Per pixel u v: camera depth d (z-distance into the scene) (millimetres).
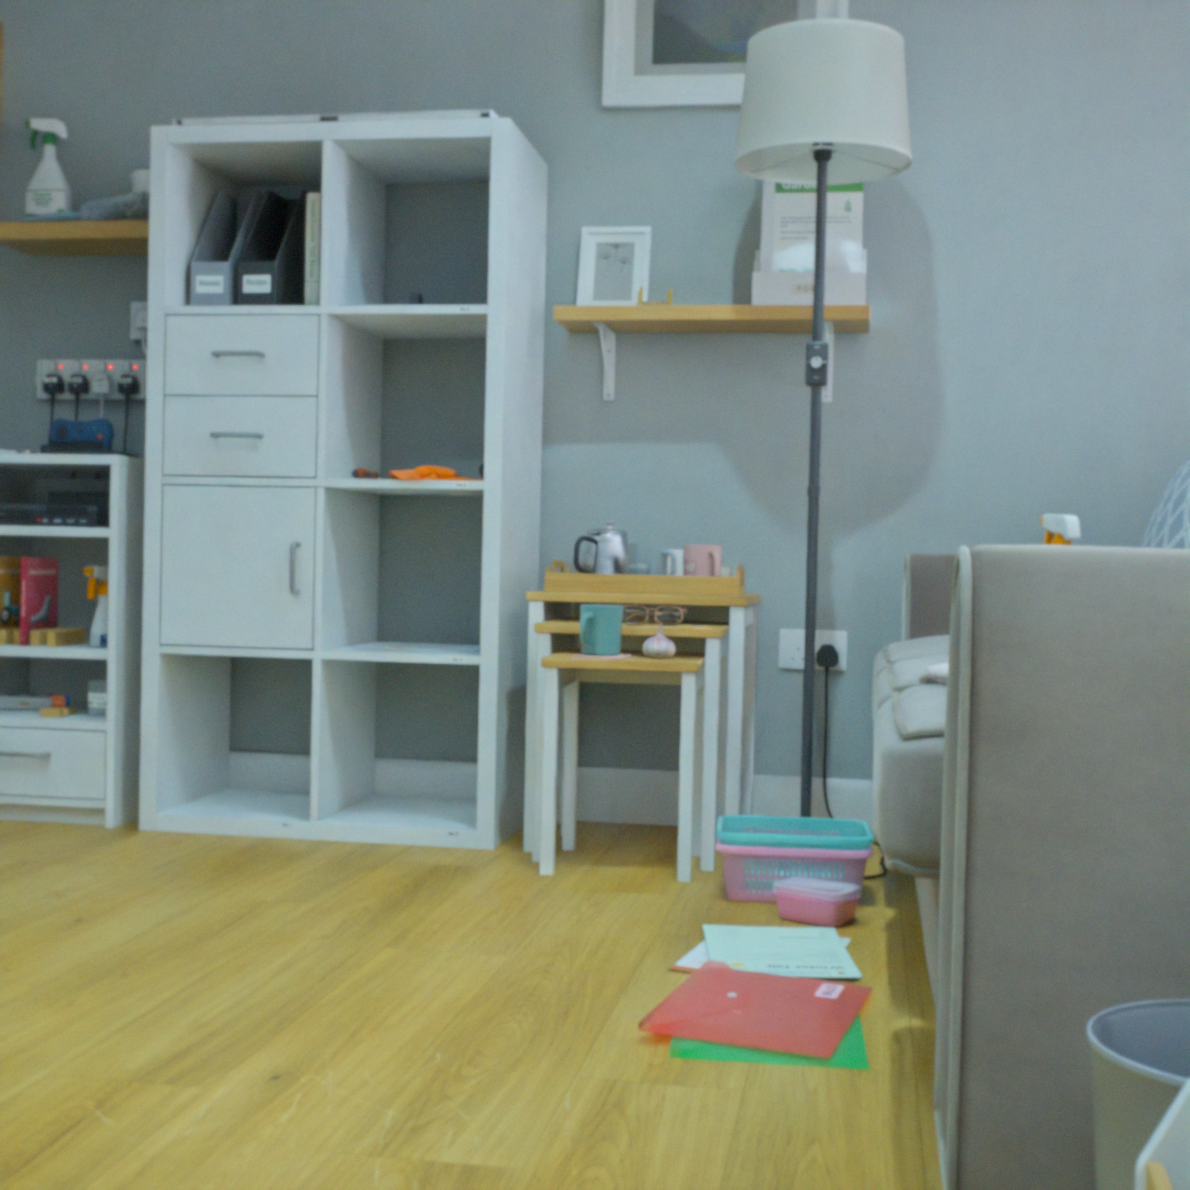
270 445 3270
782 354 3494
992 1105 1302
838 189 3420
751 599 3213
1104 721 1282
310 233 3346
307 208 3348
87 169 3758
